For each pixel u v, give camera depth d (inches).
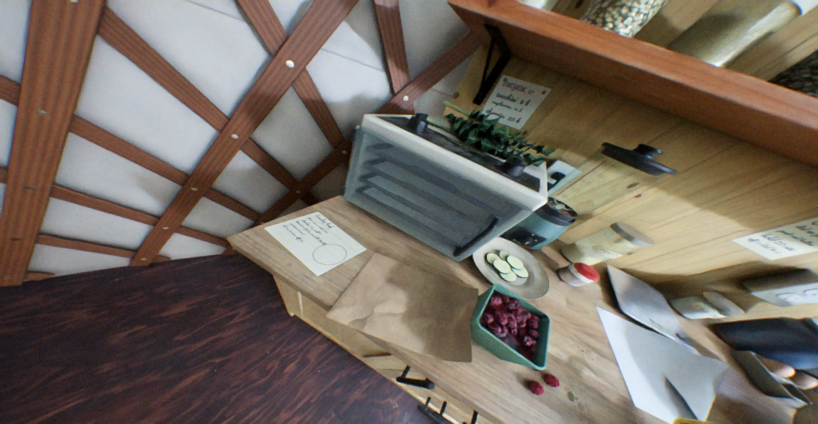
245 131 22.39
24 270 27.51
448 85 25.01
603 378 12.93
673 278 23.26
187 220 31.95
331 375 32.54
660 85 10.96
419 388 22.88
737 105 9.58
